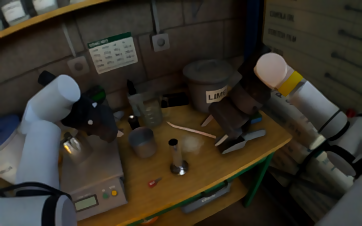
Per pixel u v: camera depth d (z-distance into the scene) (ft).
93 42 2.223
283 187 3.928
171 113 2.838
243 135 2.149
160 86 3.191
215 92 2.452
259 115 2.465
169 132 2.499
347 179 2.304
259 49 1.250
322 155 2.796
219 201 3.742
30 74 1.997
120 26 2.290
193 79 2.316
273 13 1.945
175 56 2.981
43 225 0.468
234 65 3.707
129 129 2.614
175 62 3.049
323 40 1.500
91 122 1.275
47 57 2.014
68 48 2.104
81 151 1.801
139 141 2.330
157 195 1.752
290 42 1.901
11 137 1.601
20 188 0.583
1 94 1.882
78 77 2.400
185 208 3.280
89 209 1.521
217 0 2.688
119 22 2.251
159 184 1.858
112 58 2.490
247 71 1.342
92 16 2.031
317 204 2.915
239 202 4.223
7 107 2.019
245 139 2.141
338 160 0.914
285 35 1.927
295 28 1.755
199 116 2.722
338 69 1.461
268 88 1.257
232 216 3.950
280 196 3.991
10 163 1.601
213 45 3.188
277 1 1.809
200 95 2.516
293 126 3.013
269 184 4.441
